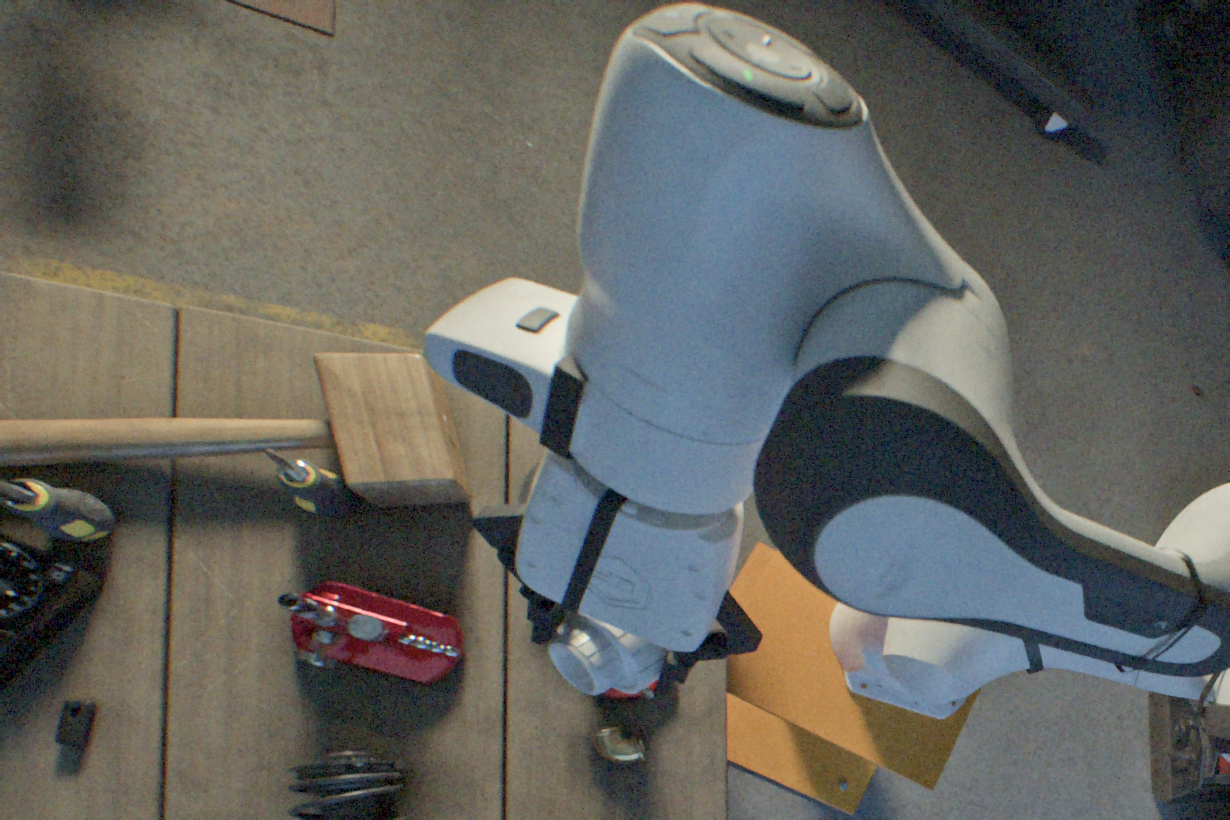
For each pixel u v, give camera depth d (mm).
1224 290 2238
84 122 1118
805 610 963
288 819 611
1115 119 2070
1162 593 320
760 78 225
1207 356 2190
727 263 251
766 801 1533
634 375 286
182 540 590
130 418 580
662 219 240
